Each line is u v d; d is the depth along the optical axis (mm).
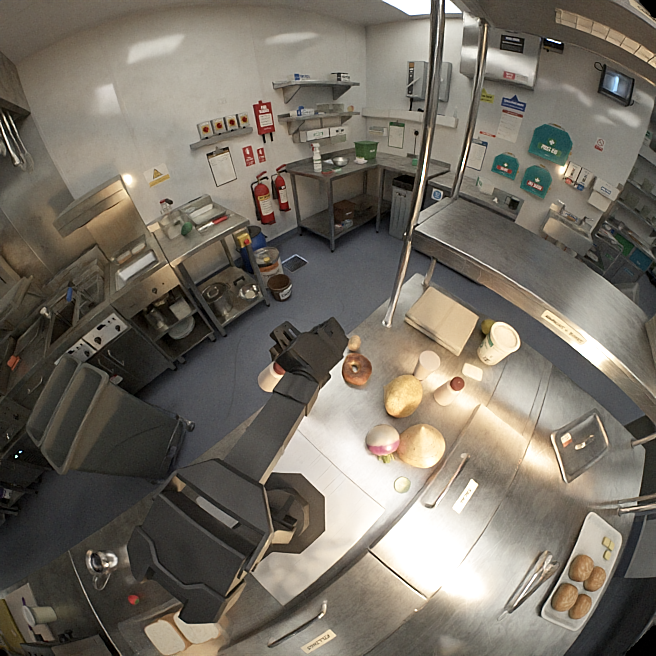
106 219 1160
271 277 2081
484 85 1162
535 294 312
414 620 233
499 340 563
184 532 111
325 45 1370
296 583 320
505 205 1467
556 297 303
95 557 273
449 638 175
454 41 1000
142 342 1304
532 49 548
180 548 103
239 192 1992
